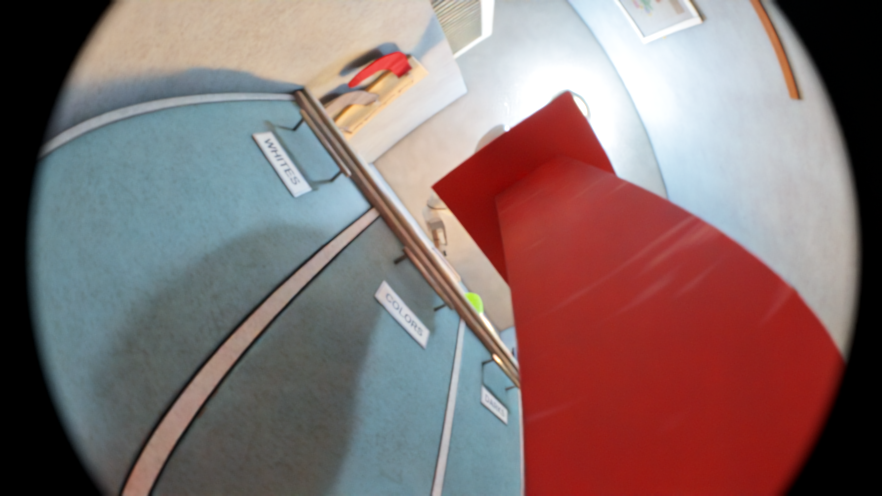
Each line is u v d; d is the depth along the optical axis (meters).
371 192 0.506
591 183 0.165
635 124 1.528
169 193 0.156
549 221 0.167
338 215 0.403
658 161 1.600
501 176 0.308
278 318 0.233
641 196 0.111
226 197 0.226
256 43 0.218
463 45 1.109
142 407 0.069
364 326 0.338
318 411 0.215
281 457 0.152
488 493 0.333
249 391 0.166
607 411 0.053
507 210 0.245
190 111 0.192
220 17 0.124
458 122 1.790
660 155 1.520
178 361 0.119
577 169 0.203
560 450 0.053
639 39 0.871
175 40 0.094
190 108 0.192
